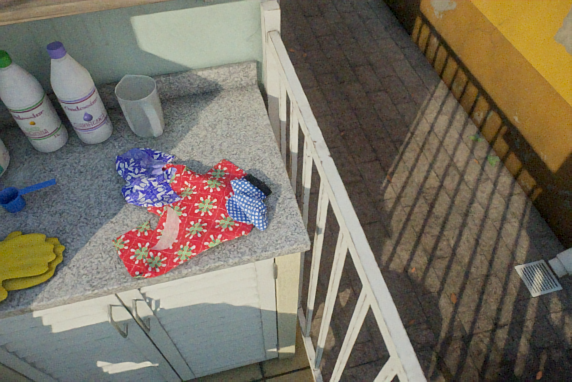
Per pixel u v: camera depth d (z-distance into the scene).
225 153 1.043
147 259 0.860
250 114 1.123
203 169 1.014
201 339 1.283
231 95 1.168
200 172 1.009
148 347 1.217
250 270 1.017
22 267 0.843
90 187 0.986
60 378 1.263
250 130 1.088
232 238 0.885
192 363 1.436
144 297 0.989
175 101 1.156
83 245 0.896
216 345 1.362
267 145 1.057
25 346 1.034
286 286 1.107
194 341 1.281
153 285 0.956
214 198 0.927
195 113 1.128
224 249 0.886
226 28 1.059
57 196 0.972
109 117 1.123
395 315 0.620
